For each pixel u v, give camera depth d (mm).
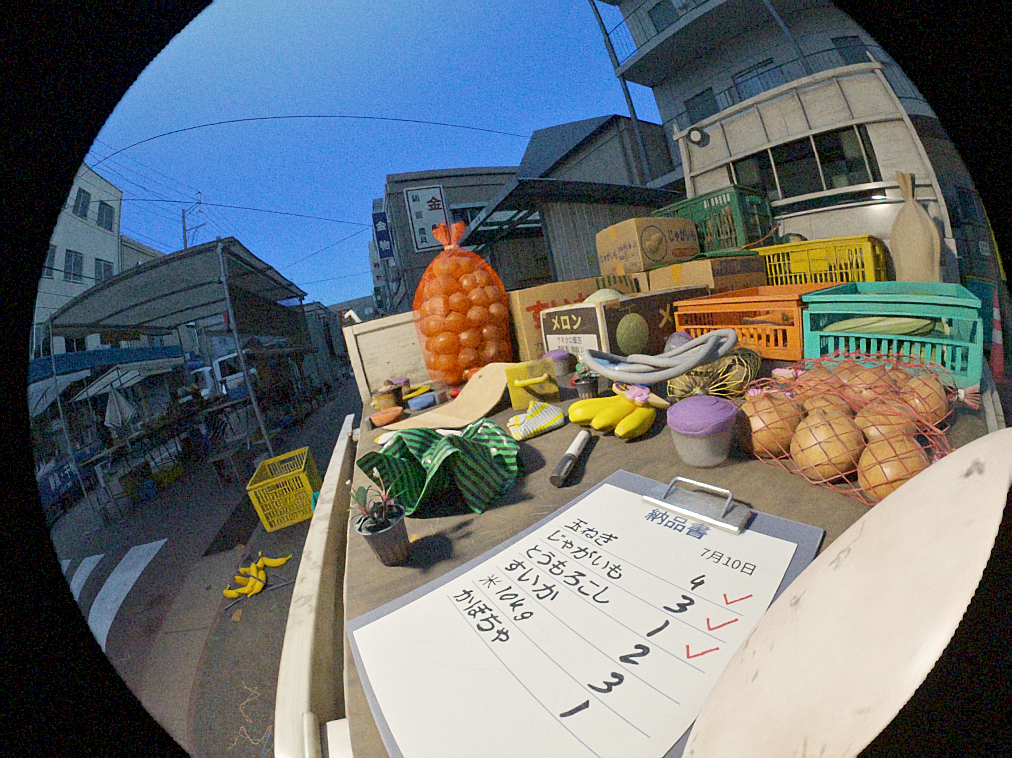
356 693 153
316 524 433
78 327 1759
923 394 229
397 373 1220
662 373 485
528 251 6815
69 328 1561
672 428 343
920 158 531
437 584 249
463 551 294
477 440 465
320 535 404
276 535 1521
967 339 296
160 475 2817
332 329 8102
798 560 179
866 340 420
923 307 300
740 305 692
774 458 292
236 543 1451
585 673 152
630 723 116
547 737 118
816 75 749
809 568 62
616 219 5065
